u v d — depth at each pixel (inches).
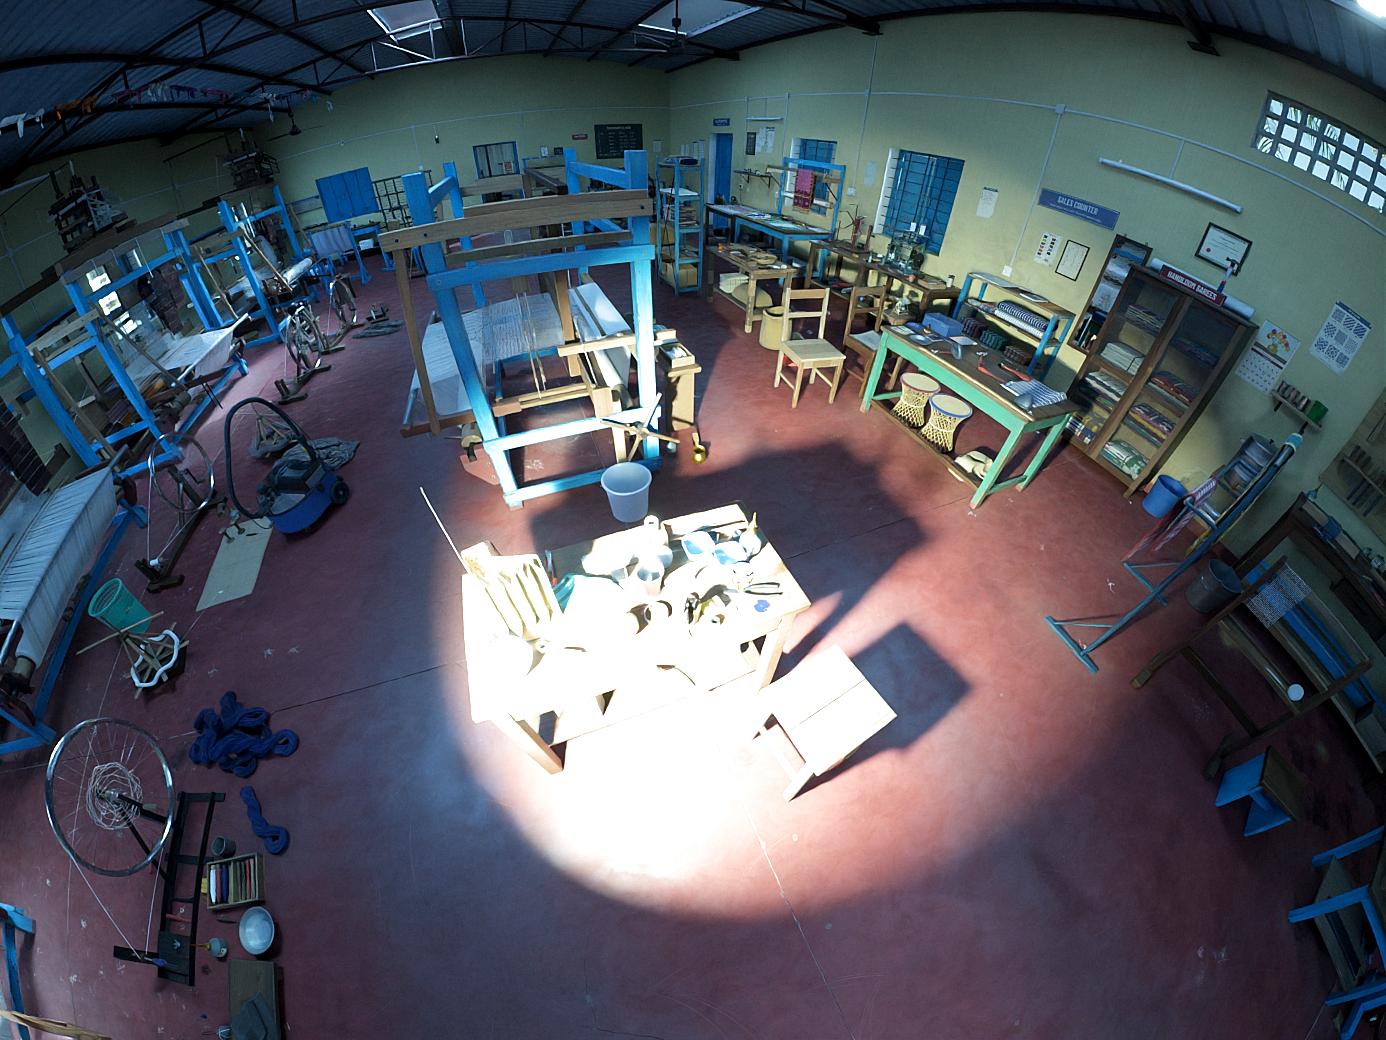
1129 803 57.64
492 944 47.05
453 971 43.81
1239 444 88.21
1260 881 41.11
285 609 82.35
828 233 224.55
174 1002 27.62
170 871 42.01
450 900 50.36
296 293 251.93
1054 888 50.42
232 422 139.33
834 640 82.88
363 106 261.53
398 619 82.85
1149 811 55.97
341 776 60.49
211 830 49.38
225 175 206.40
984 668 78.24
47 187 64.15
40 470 58.20
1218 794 54.83
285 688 69.89
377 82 253.22
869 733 51.67
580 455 122.28
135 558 88.69
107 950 27.25
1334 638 64.38
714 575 55.18
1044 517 109.29
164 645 65.93
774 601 52.59
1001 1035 37.17
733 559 56.81
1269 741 59.66
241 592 84.27
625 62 312.74
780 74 214.89
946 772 64.95
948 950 46.63
